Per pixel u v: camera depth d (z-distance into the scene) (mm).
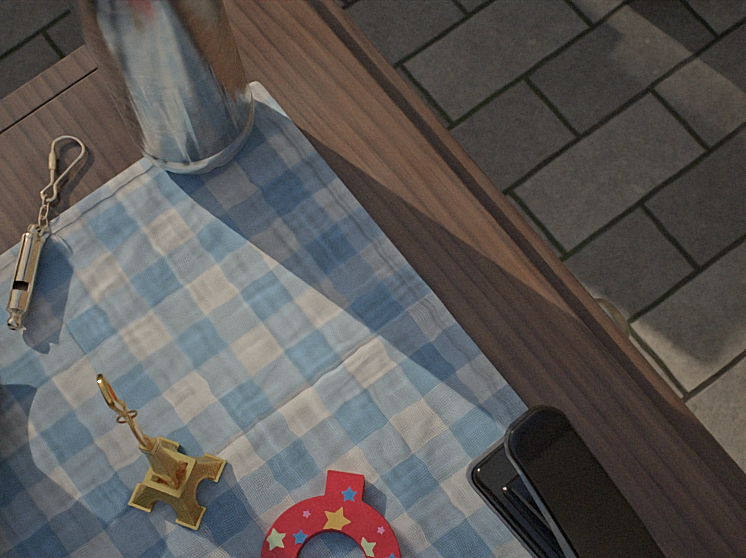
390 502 791
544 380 808
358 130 868
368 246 842
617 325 933
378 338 821
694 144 1747
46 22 1871
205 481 803
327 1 929
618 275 1699
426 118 897
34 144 881
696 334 1669
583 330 816
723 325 1670
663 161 1743
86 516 801
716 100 1764
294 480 799
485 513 785
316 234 847
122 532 796
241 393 818
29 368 833
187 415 816
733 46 1786
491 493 774
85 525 799
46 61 1852
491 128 1774
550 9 1822
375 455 800
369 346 820
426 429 803
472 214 845
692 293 1685
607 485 702
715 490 781
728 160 1737
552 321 819
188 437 812
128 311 840
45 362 833
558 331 817
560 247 1716
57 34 1864
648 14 1810
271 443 807
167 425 815
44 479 810
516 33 1815
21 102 891
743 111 1756
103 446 814
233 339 829
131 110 792
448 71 1804
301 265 841
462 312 825
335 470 799
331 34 891
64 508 804
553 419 690
